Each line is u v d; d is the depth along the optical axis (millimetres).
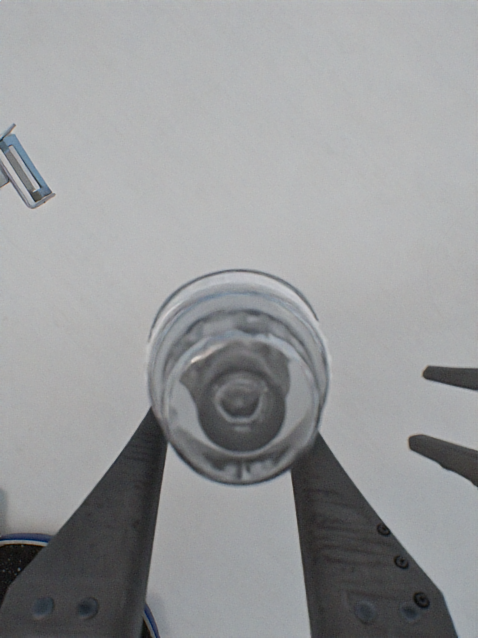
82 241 422
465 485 430
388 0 431
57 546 119
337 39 429
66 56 422
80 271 422
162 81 424
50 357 421
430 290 430
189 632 423
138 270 423
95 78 423
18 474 419
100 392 422
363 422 428
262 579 425
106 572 113
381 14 430
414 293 430
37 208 421
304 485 137
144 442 149
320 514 128
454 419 430
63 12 422
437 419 430
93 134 422
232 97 426
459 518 430
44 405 420
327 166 428
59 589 109
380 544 121
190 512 423
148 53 424
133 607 109
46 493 420
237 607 424
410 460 429
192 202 425
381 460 428
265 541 425
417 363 430
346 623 105
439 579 429
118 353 422
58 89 422
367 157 429
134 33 424
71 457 421
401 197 430
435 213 431
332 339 428
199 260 425
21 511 419
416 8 431
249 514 425
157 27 425
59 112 422
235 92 426
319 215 428
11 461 419
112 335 422
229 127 426
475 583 430
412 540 429
